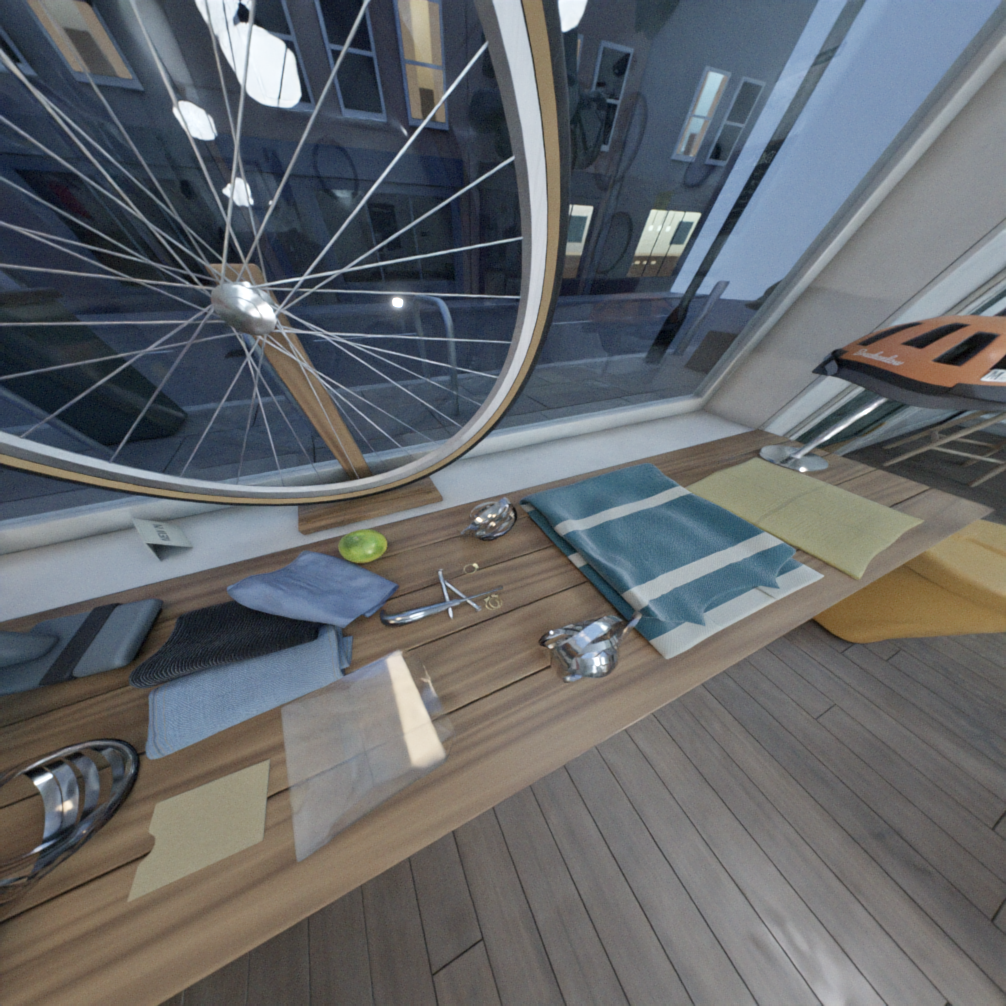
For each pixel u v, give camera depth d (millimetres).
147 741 240
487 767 243
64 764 232
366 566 408
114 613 325
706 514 450
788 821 525
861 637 738
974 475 1382
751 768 580
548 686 290
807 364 617
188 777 239
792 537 442
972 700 669
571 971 414
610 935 436
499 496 531
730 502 508
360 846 210
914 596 621
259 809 224
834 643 771
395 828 217
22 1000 167
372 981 409
